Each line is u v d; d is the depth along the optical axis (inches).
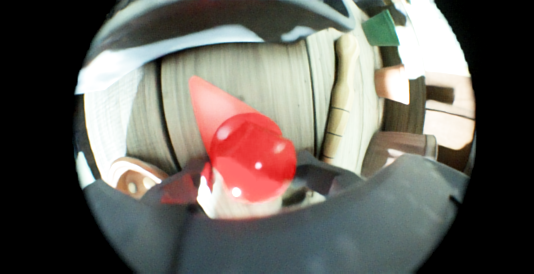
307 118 3.94
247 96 2.93
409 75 5.61
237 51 2.55
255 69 2.87
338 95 3.86
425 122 5.35
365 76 5.79
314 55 3.64
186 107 2.28
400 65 4.15
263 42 2.78
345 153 5.73
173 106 2.11
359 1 4.15
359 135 6.29
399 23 3.64
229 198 3.19
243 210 3.50
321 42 3.69
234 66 2.62
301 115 3.80
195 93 2.05
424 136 3.46
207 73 2.36
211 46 2.22
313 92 4.03
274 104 3.31
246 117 2.57
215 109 2.31
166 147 2.16
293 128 3.75
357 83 5.30
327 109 4.35
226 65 2.52
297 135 3.88
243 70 2.74
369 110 6.64
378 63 7.29
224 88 2.63
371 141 7.41
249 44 2.63
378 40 4.88
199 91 2.07
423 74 3.87
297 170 2.33
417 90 5.18
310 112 3.96
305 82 3.65
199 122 2.20
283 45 3.06
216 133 2.39
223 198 3.09
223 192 3.07
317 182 2.22
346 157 5.90
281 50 3.07
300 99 3.67
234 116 2.53
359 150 6.90
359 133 6.23
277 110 3.38
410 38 3.48
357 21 5.02
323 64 3.89
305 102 3.78
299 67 3.45
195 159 2.36
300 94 3.64
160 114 2.02
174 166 2.33
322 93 4.08
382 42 4.76
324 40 3.74
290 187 4.24
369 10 5.93
